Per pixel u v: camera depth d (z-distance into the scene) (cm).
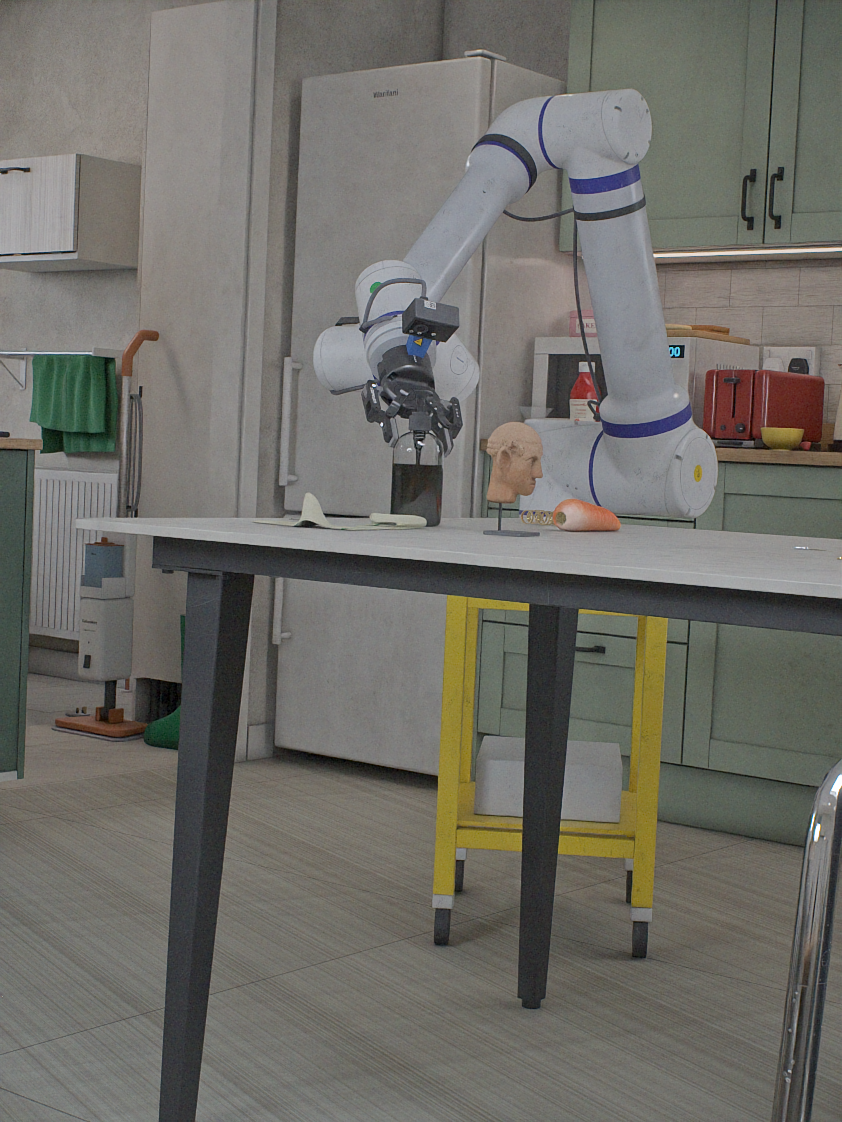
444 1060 261.7
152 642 549.2
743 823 430.0
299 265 494.7
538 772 283.6
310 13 502.3
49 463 660.4
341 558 205.5
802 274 476.8
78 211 603.6
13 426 672.3
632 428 315.5
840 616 168.5
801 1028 114.6
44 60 658.8
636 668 356.5
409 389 250.8
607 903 359.0
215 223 530.5
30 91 663.7
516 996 294.3
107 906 339.1
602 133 295.6
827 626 169.3
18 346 669.9
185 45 536.9
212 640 222.1
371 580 202.8
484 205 296.4
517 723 463.8
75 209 602.5
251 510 495.7
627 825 325.2
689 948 328.4
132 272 632.4
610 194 301.2
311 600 493.9
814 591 161.9
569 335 481.4
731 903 363.7
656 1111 245.0
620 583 183.0
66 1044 261.1
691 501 320.1
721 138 455.7
